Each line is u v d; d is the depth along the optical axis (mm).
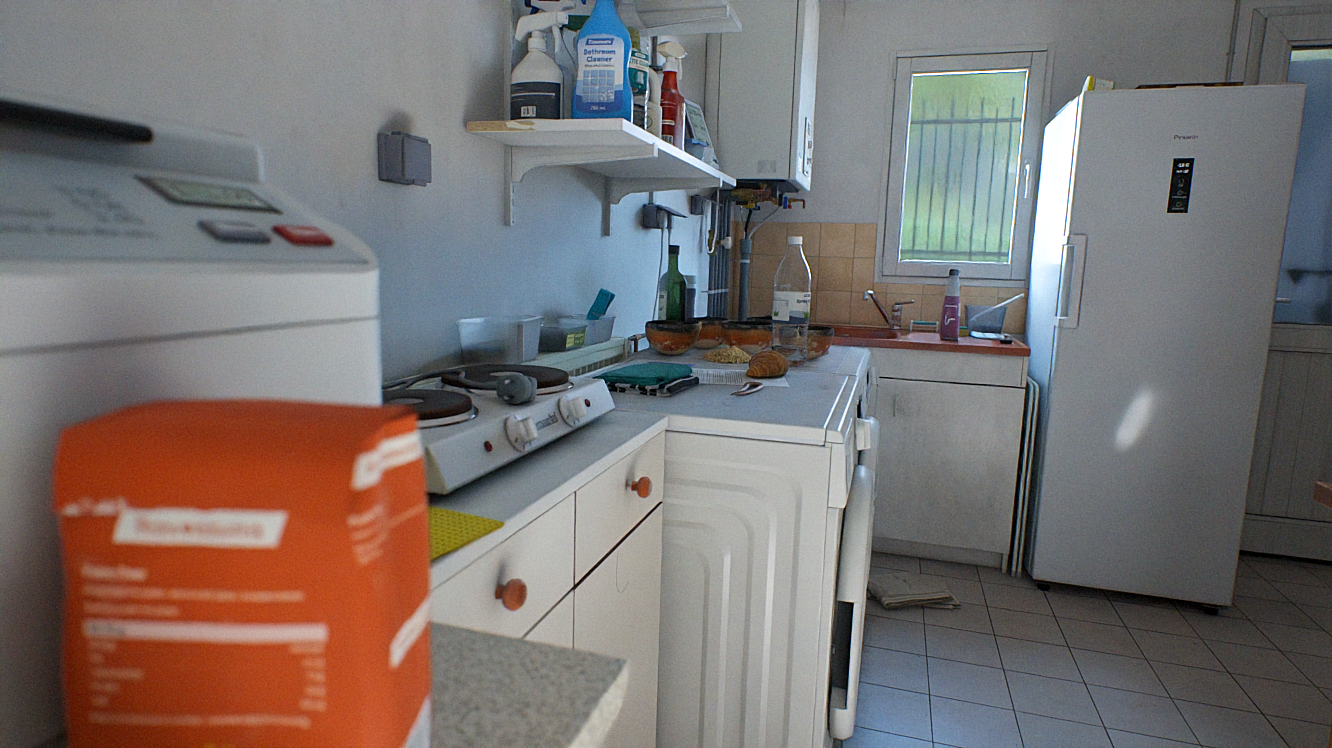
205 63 810
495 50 1370
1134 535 2461
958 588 2582
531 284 1570
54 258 267
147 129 374
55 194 308
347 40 1011
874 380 2174
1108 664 2110
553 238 1654
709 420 1187
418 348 1211
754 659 1217
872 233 3241
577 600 887
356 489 250
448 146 1251
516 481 816
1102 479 2468
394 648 264
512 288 1493
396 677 265
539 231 1587
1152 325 2369
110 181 345
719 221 3005
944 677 2017
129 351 286
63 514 242
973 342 2738
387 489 274
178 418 257
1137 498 2444
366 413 276
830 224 3289
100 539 240
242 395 338
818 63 3226
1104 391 2433
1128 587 2486
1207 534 2398
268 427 252
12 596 254
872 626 2290
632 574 1080
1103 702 1922
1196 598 2431
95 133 352
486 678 420
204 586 242
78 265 272
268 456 243
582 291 1827
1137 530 2456
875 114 3184
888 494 2795
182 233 336
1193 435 2374
